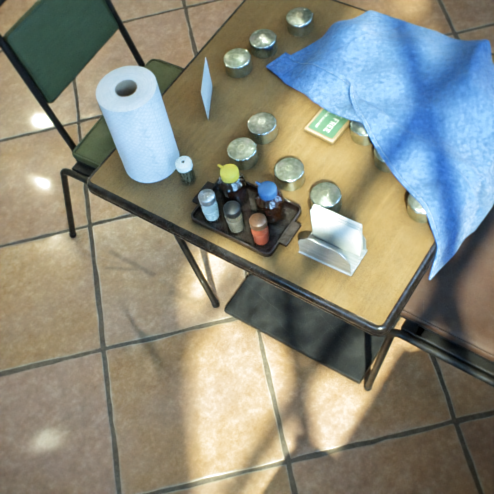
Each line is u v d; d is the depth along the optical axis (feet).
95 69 10.088
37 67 6.939
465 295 6.147
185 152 6.133
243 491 7.134
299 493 7.066
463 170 5.676
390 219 5.601
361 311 5.261
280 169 5.785
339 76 6.163
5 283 8.584
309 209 5.725
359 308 5.274
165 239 8.631
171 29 10.297
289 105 6.251
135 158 5.796
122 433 7.551
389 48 6.278
